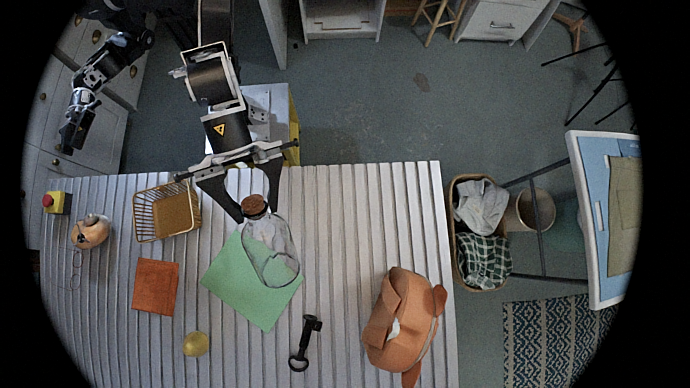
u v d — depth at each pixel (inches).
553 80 67.65
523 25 61.18
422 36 70.82
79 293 27.67
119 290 27.72
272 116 46.04
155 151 65.04
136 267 28.27
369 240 28.99
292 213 29.29
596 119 65.06
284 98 46.73
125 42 25.36
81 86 22.37
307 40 69.40
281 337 26.60
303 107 66.72
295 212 29.31
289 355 26.24
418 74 68.21
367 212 29.64
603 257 29.50
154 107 67.75
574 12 73.73
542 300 55.67
